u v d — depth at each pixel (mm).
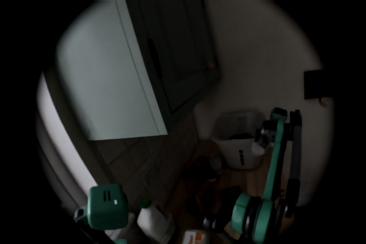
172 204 700
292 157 194
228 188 671
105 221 194
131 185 508
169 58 315
